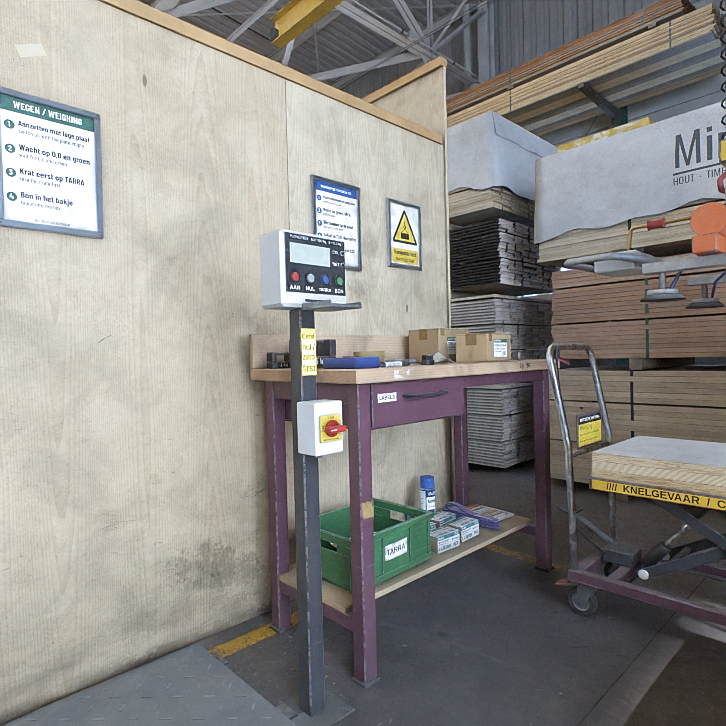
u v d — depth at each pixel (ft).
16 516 4.534
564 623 5.857
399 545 5.746
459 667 5.088
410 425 8.126
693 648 5.308
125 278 5.177
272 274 4.143
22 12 4.585
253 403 6.180
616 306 10.545
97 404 4.992
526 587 6.772
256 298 6.217
